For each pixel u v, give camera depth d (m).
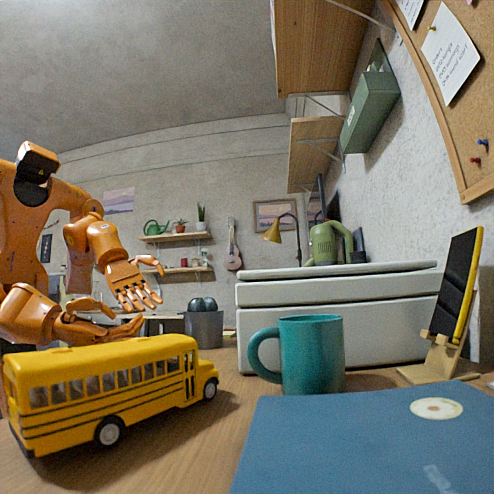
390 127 0.577
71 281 0.739
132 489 0.125
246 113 2.560
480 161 0.286
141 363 0.209
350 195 0.990
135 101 2.240
